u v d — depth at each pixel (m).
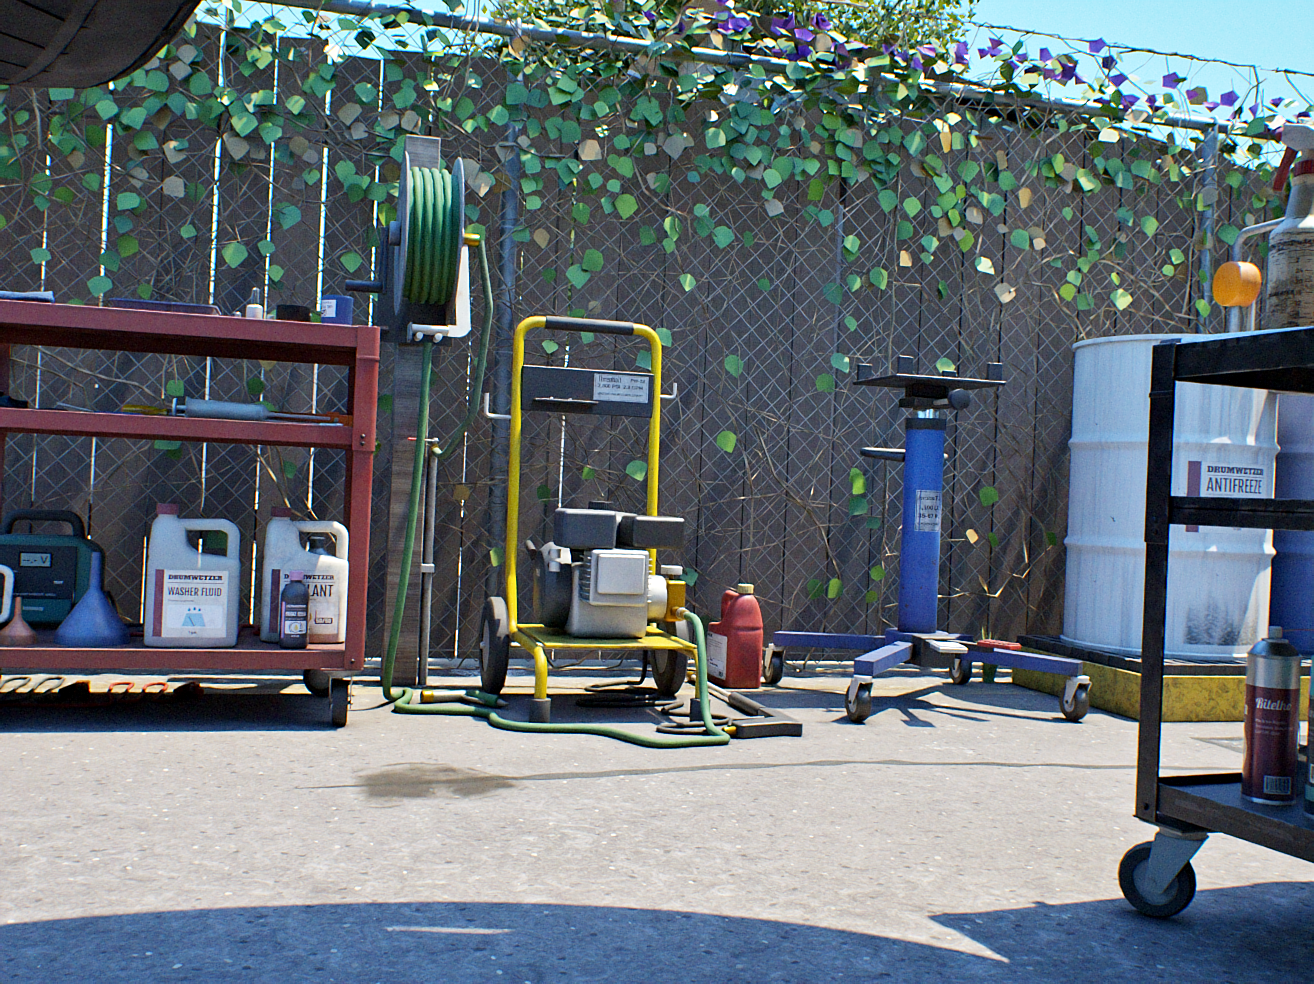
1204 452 3.540
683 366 3.826
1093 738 3.098
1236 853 2.096
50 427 2.629
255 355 3.201
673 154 3.785
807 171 3.916
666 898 1.735
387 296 3.414
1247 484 3.565
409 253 3.056
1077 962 1.558
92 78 0.736
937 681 3.976
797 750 2.793
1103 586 3.663
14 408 2.791
